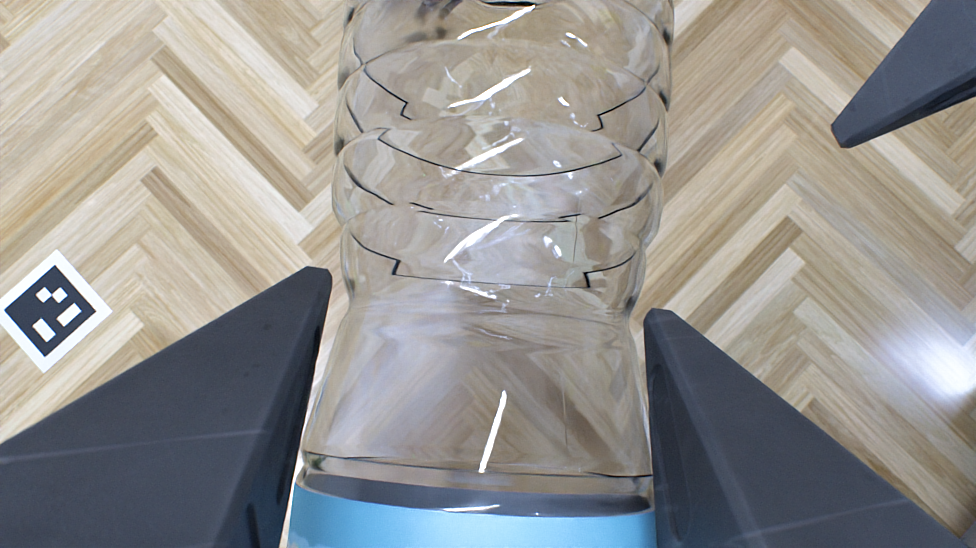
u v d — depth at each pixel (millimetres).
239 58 351
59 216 340
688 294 332
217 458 68
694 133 343
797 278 333
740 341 328
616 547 98
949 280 332
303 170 342
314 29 353
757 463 80
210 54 351
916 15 352
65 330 331
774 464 80
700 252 335
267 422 74
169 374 79
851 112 104
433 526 92
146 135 345
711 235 336
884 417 323
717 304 331
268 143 344
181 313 332
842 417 323
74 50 352
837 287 332
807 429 87
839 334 329
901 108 100
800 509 74
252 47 352
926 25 98
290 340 88
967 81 96
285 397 79
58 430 68
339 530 97
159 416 72
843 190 339
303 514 105
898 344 328
